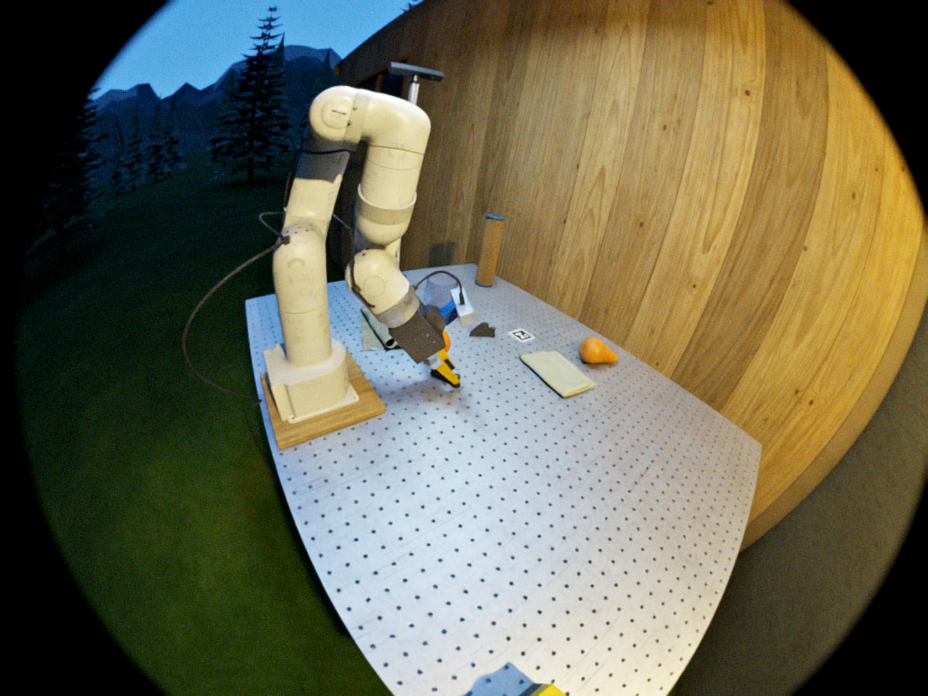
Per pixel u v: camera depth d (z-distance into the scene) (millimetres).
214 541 778
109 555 426
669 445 541
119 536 532
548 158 994
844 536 291
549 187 1034
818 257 436
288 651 557
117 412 1005
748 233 580
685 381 833
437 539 346
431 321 507
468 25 999
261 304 754
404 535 342
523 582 309
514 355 735
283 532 927
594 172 882
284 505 1024
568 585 308
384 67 1637
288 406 430
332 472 397
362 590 270
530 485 438
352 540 320
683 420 614
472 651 230
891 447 233
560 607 282
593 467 480
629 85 667
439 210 1572
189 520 794
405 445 467
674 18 433
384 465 427
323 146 360
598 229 941
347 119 278
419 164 365
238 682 370
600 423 576
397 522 356
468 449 481
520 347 770
